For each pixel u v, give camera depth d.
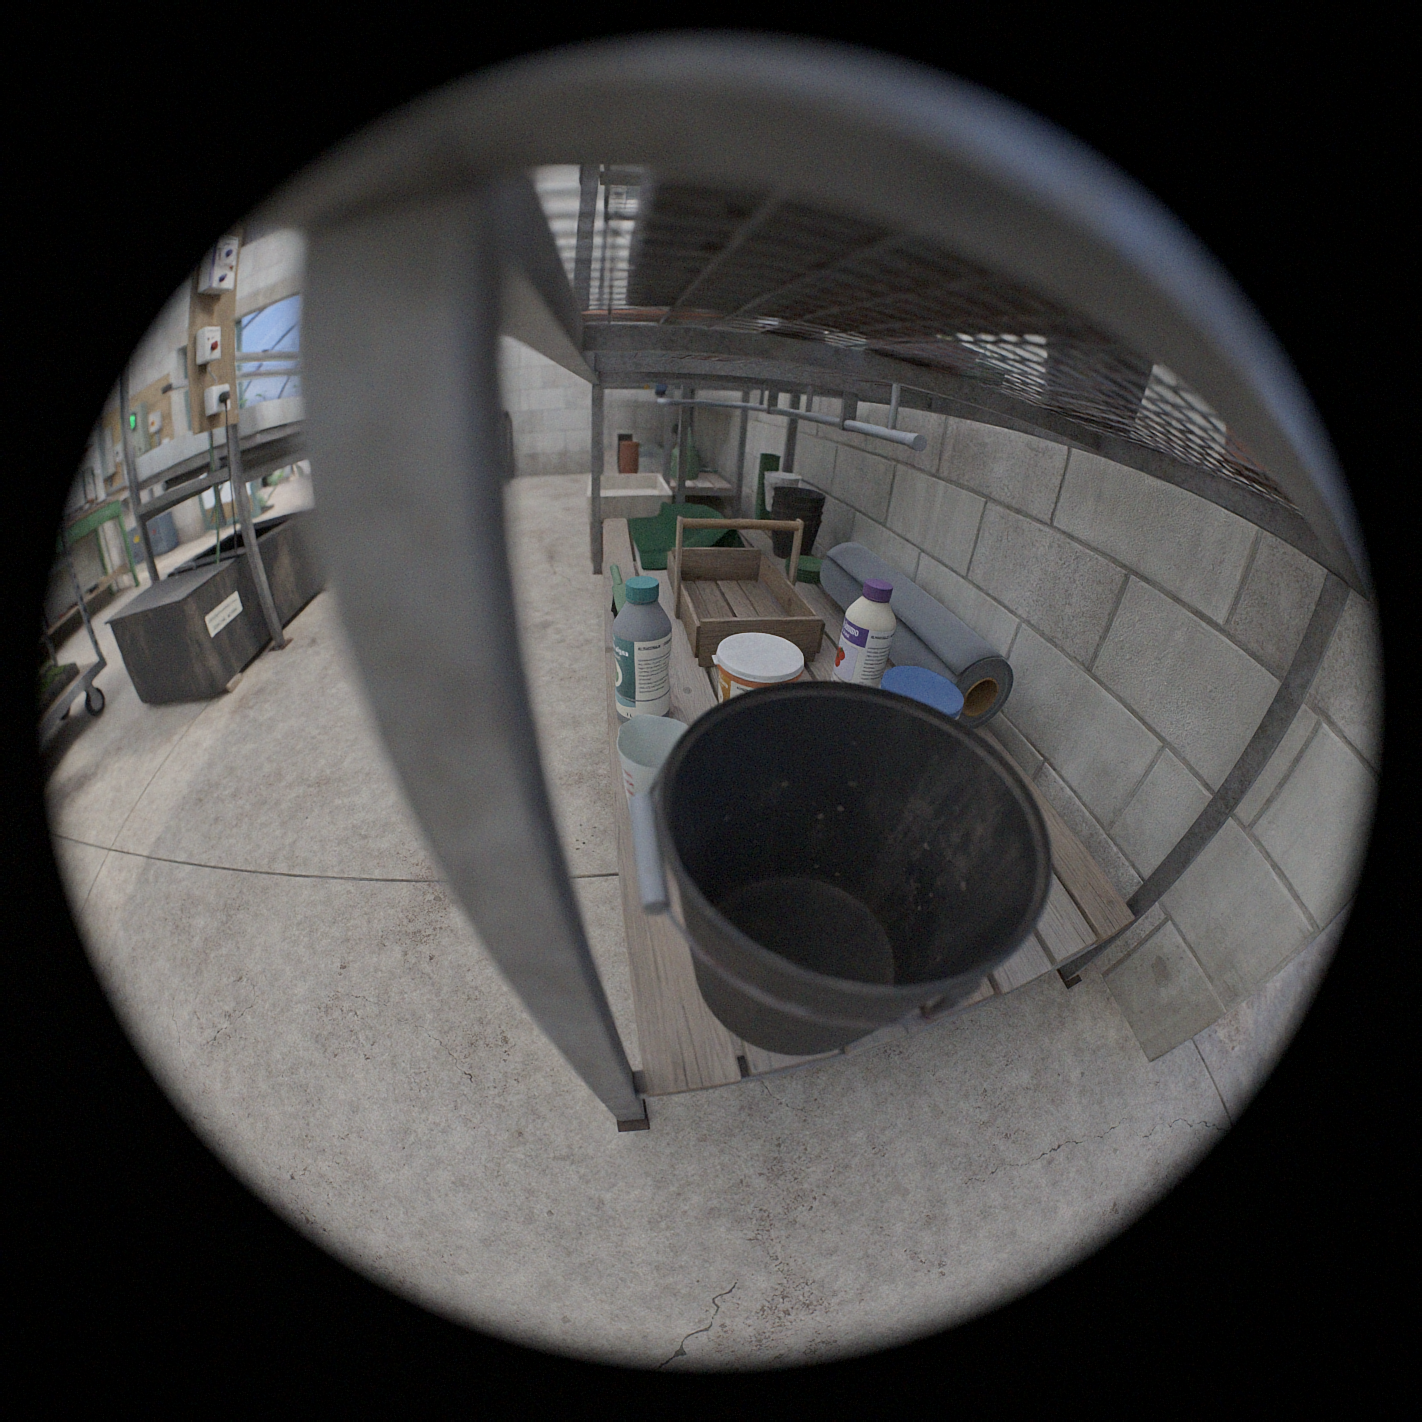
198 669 0.970
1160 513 0.500
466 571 0.076
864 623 0.766
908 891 0.474
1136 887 0.572
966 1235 0.302
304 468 0.058
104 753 0.753
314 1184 0.266
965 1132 0.437
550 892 0.133
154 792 0.720
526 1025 0.566
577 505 2.921
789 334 0.415
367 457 0.061
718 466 3.256
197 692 1.006
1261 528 0.306
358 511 0.065
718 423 3.152
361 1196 0.284
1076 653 0.722
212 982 0.447
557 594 1.742
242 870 0.653
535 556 2.087
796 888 0.556
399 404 0.057
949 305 0.195
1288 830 0.307
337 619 0.075
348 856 0.746
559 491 3.299
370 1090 0.422
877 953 0.482
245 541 1.102
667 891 0.285
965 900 0.380
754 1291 0.273
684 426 1.750
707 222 0.129
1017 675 0.881
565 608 1.646
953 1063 0.531
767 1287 0.277
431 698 0.089
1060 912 0.514
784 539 1.492
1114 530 0.598
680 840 0.382
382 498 0.065
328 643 1.385
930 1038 0.570
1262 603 0.351
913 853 0.467
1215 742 0.445
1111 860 0.634
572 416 3.671
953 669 0.773
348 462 0.060
